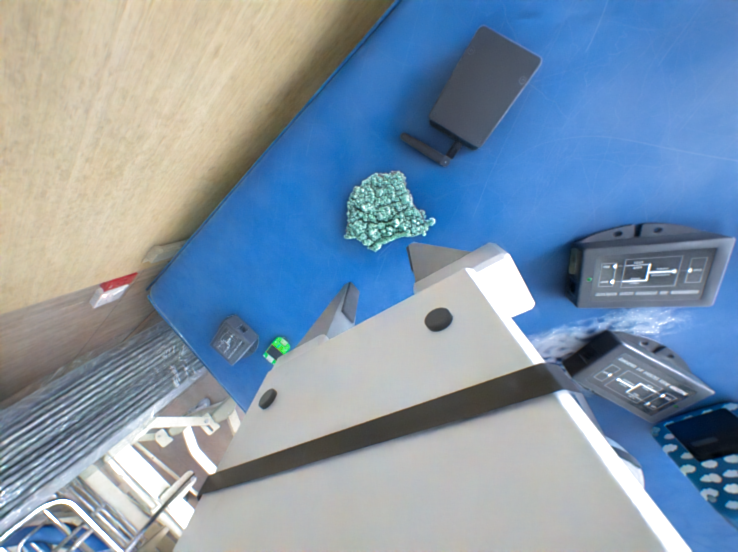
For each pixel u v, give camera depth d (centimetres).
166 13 18.7
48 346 106.1
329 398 5.6
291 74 32.1
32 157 22.1
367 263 32.8
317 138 28.3
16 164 21.8
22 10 14.5
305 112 28.2
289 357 10.3
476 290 5.3
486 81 19.7
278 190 32.5
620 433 30.4
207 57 23.6
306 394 6.3
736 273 21.5
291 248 35.7
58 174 25.0
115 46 18.6
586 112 20.6
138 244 47.8
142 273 97.0
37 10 14.9
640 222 22.2
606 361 25.2
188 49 21.9
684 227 21.0
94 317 108.8
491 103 20.1
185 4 18.9
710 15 16.9
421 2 21.4
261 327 44.7
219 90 27.7
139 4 17.4
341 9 27.9
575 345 28.3
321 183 30.3
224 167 42.0
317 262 35.2
